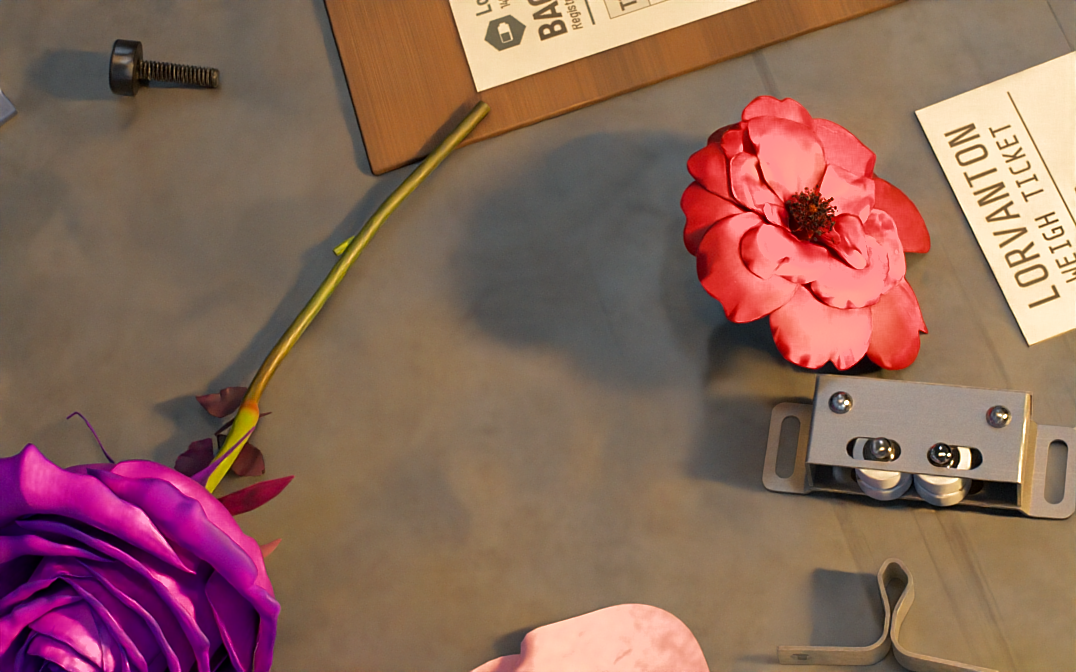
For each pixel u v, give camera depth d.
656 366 0.653
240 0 0.732
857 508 0.625
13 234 0.709
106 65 0.730
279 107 0.712
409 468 0.653
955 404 0.607
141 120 0.719
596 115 0.691
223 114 0.715
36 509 0.573
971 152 0.663
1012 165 0.659
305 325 0.671
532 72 0.697
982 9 0.684
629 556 0.630
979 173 0.660
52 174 0.716
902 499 0.624
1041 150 0.660
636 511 0.636
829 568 0.619
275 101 0.713
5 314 0.697
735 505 0.631
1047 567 0.609
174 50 0.728
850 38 0.687
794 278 0.611
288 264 0.688
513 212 0.682
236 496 0.615
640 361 0.655
